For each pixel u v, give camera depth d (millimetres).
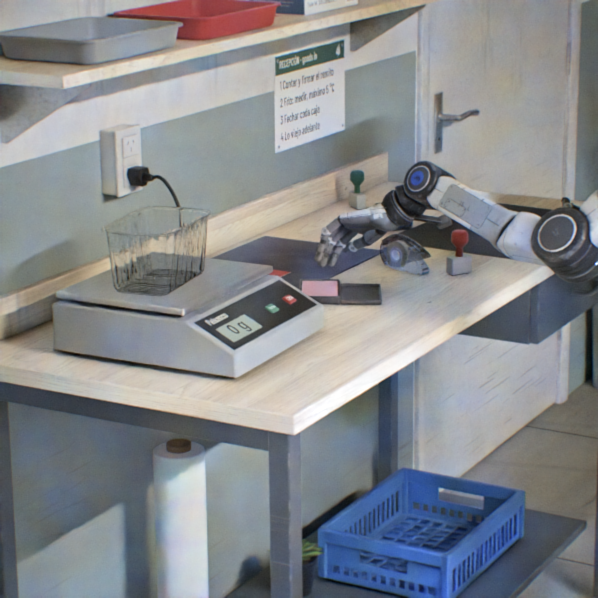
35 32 2814
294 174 3667
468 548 3573
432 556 3507
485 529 3642
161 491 3154
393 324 2909
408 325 2903
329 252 3091
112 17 3034
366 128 3932
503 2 4528
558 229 2727
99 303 2708
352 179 3724
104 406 2681
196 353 2639
